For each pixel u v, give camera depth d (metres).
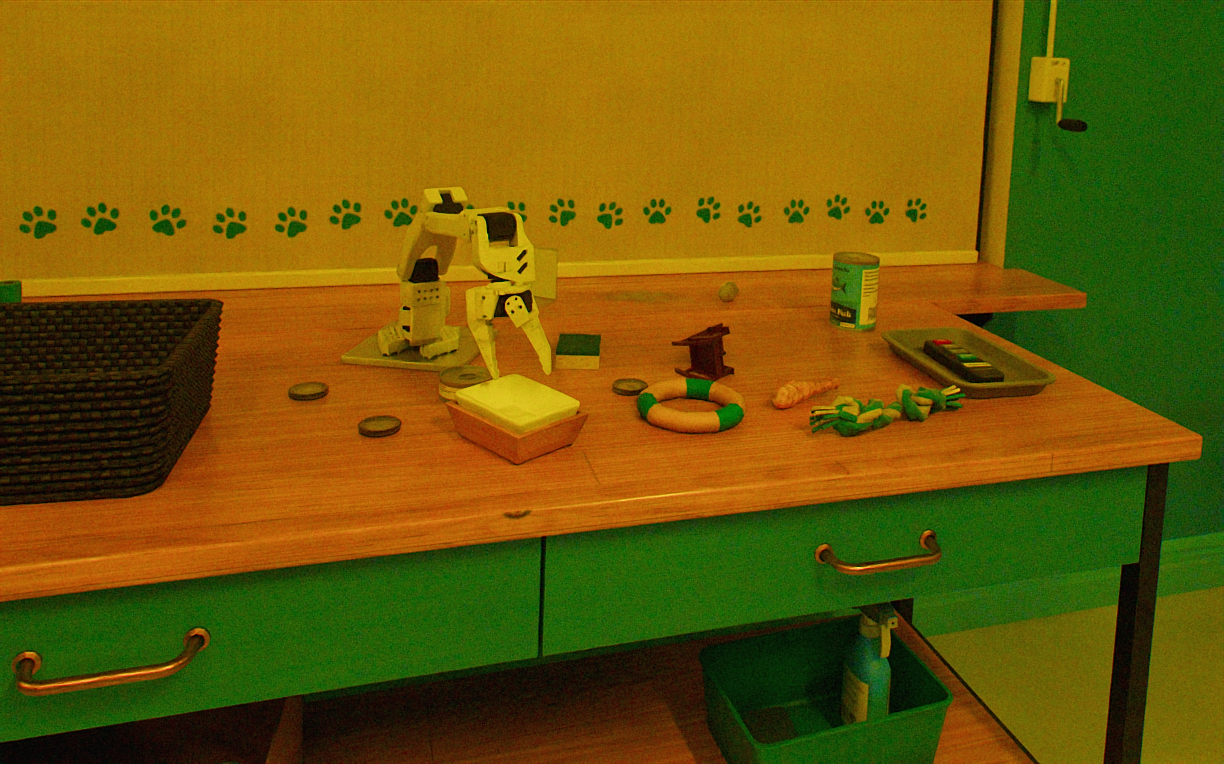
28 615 0.776
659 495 0.906
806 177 1.856
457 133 1.644
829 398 1.173
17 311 1.018
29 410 0.817
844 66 1.857
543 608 0.915
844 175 1.881
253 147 1.544
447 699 1.390
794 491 0.949
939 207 1.956
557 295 1.603
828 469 0.975
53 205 1.466
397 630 0.872
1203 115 2.078
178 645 0.815
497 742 1.310
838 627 1.438
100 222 1.488
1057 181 1.978
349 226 1.604
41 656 0.783
